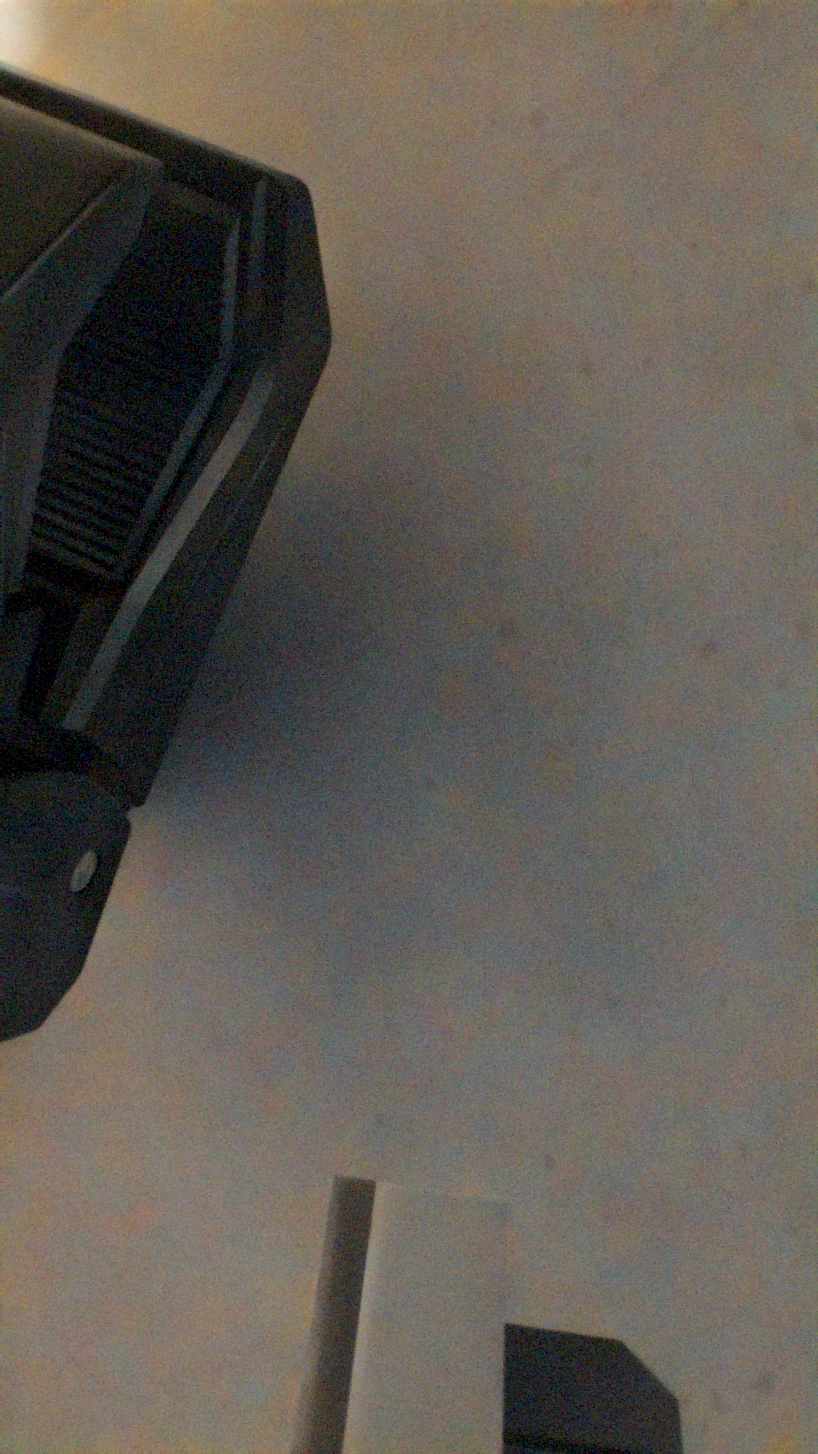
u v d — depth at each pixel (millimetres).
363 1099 269
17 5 274
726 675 255
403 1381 115
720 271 253
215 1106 274
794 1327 257
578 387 258
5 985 244
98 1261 279
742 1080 257
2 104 216
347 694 267
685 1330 260
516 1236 265
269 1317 274
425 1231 129
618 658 258
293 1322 273
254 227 231
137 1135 277
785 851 254
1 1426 284
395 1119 268
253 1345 274
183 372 236
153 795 274
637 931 259
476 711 263
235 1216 274
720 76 251
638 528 257
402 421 263
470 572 262
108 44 271
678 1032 258
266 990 272
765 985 256
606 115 255
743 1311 258
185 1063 275
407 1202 132
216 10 267
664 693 257
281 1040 271
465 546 262
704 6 251
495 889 263
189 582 243
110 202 210
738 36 251
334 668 267
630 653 258
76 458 237
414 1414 112
